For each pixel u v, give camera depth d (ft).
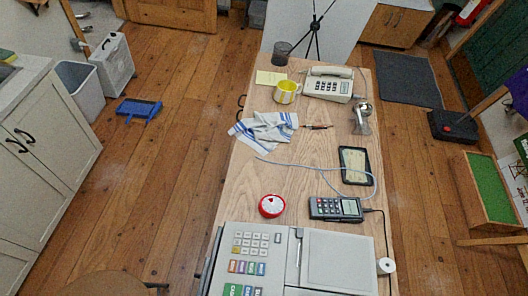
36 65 4.191
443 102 9.214
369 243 2.503
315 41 6.461
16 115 3.957
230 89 8.501
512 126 7.390
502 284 5.978
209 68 8.948
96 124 7.238
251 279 2.313
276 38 6.382
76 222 5.778
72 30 7.133
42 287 5.062
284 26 6.130
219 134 7.475
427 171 7.505
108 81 7.175
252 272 2.330
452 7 10.071
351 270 2.347
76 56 7.493
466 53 9.723
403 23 9.595
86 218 5.845
